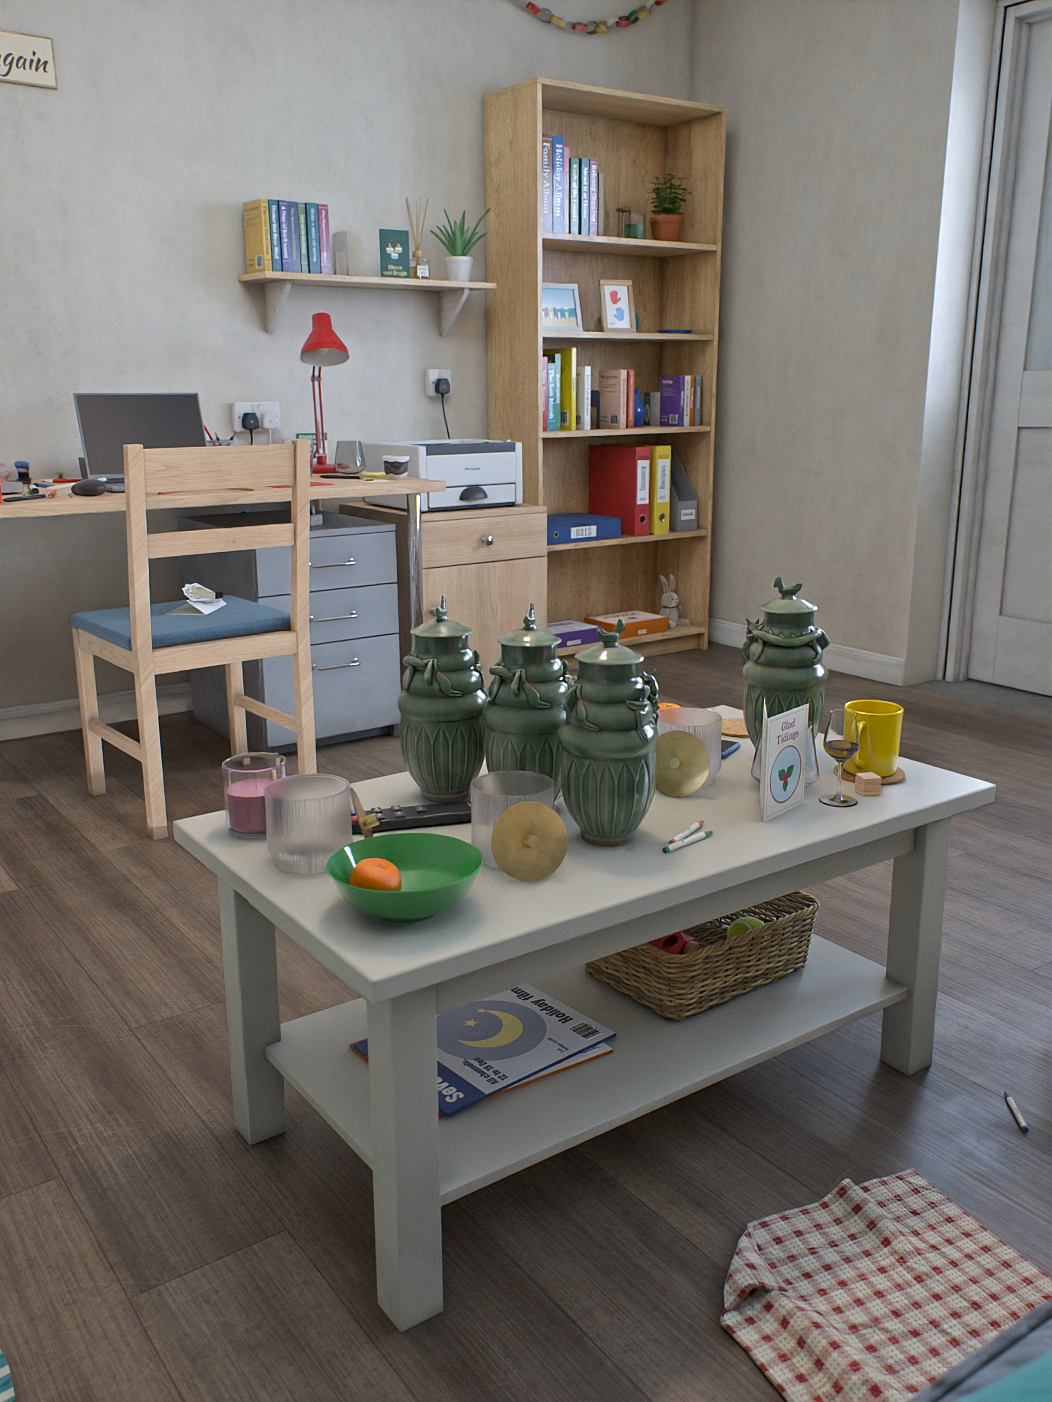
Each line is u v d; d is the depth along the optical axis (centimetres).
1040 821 288.3
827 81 403.6
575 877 142.5
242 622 287.2
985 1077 183.6
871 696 401.3
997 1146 167.4
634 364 460.3
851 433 416.0
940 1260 145.5
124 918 238.7
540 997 176.4
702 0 442.2
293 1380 129.2
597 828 150.2
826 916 237.8
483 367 425.5
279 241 358.4
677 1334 134.9
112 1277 144.1
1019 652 404.5
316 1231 151.1
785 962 182.7
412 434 414.6
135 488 256.8
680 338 433.5
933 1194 156.6
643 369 463.3
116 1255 147.6
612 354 453.5
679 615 475.3
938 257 380.1
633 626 452.0
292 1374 129.9
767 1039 167.1
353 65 377.7
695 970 169.3
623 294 428.7
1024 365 388.9
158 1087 181.9
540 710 156.0
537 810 142.1
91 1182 160.8
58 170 336.1
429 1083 130.3
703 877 143.0
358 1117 150.0
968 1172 161.9
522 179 392.8
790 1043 167.2
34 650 357.3
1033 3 363.6
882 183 392.0
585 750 146.3
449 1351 132.7
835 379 418.1
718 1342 133.8
